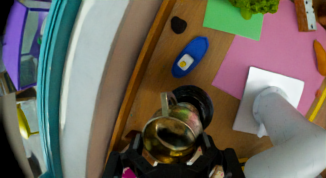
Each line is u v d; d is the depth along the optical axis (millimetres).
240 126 489
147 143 224
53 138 425
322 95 415
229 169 147
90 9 327
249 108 473
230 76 485
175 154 242
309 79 422
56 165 471
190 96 310
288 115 282
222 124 518
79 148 427
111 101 486
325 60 351
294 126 243
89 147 425
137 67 480
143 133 208
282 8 406
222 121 516
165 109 196
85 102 377
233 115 504
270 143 491
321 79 408
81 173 464
